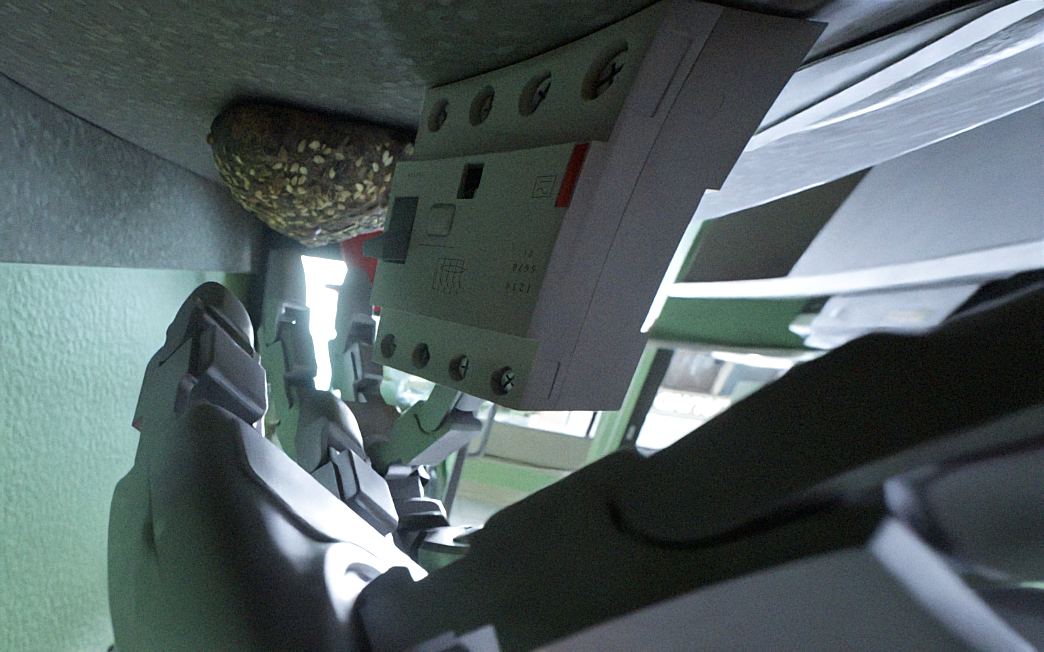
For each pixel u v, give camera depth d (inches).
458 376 7.77
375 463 13.15
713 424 2.88
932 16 7.08
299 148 9.39
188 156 17.25
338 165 9.55
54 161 13.51
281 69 7.96
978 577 2.94
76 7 7.56
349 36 6.59
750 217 100.13
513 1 5.62
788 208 99.35
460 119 7.31
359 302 15.31
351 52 7.00
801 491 2.51
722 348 105.14
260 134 9.28
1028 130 62.69
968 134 66.72
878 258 67.03
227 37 7.23
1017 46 8.14
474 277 6.96
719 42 6.03
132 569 3.99
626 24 5.83
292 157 9.51
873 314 67.47
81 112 13.63
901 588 2.46
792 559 2.40
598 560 2.90
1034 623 11.54
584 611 2.81
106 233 16.13
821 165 11.79
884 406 2.54
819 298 88.12
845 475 2.47
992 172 62.81
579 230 6.17
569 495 3.21
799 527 2.45
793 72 6.62
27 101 12.47
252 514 3.80
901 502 2.61
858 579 2.44
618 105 5.82
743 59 6.25
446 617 3.33
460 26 6.08
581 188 5.95
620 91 5.81
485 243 6.80
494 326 6.77
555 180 6.05
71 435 18.04
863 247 69.20
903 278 63.62
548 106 6.37
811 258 74.80
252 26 6.78
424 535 11.84
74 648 21.43
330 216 10.50
